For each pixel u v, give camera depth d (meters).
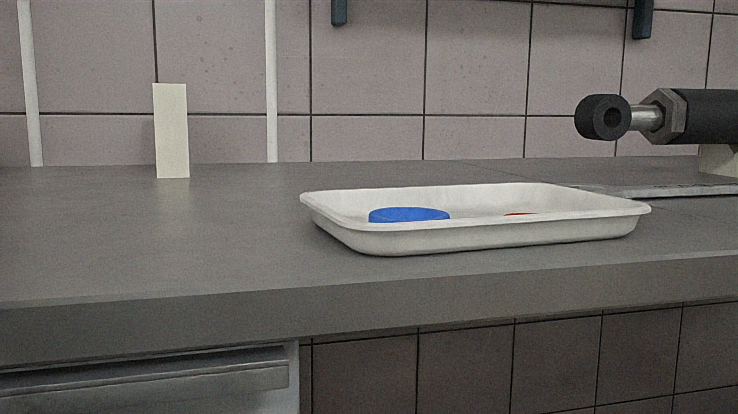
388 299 0.362
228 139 0.987
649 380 1.319
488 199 0.575
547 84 1.131
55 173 0.828
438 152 1.093
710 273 0.428
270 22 0.970
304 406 1.103
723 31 1.221
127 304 0.321
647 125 0.805
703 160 0.924
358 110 1.039
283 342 0.370
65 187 0.699
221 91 0.971
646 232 0.489
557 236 0.437
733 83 1.249
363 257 0.401
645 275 0.413
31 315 0.308
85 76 0.913
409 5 1.033
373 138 1.055
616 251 0.425
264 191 0.686
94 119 0.927
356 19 1.012
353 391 1.125
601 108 0.774
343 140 1.040
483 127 1.109
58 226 0.487
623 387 1.302
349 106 1.033
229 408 0.367
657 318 1.297
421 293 0.368
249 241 0.443
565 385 1.259
